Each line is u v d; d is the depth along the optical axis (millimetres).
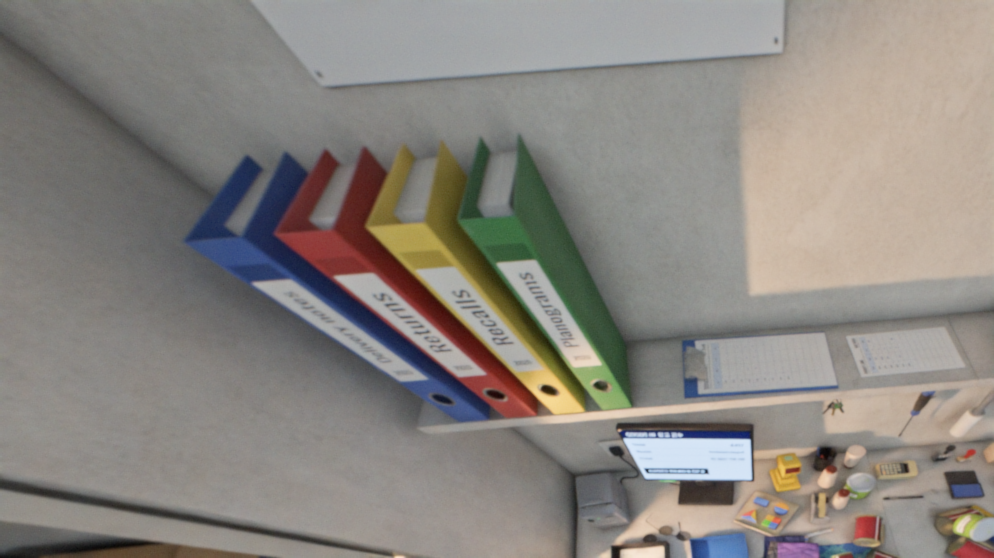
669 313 626
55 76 323
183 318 378
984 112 406
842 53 353
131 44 312
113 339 332
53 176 314
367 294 381
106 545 440
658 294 588
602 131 392
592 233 491
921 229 525
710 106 381
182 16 301
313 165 398
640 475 1205
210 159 386
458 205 381
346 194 344
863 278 594
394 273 379
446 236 349
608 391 566
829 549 1090
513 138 392
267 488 423
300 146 383
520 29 320
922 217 509
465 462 735
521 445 936
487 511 776
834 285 601
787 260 552
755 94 375
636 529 1131
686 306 615
